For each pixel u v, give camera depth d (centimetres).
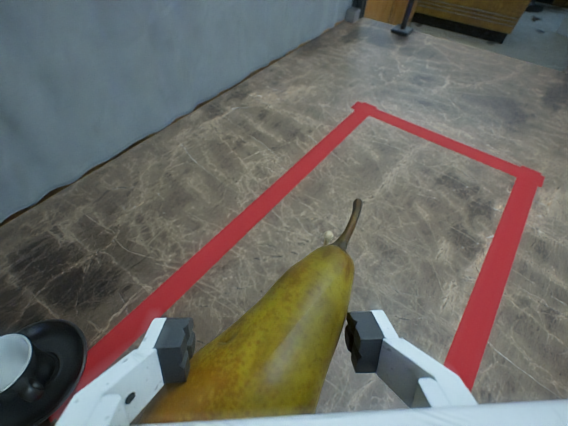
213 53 67.2
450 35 282.4
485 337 39.0
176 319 11.1
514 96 75.6
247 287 43.0
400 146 62.9
